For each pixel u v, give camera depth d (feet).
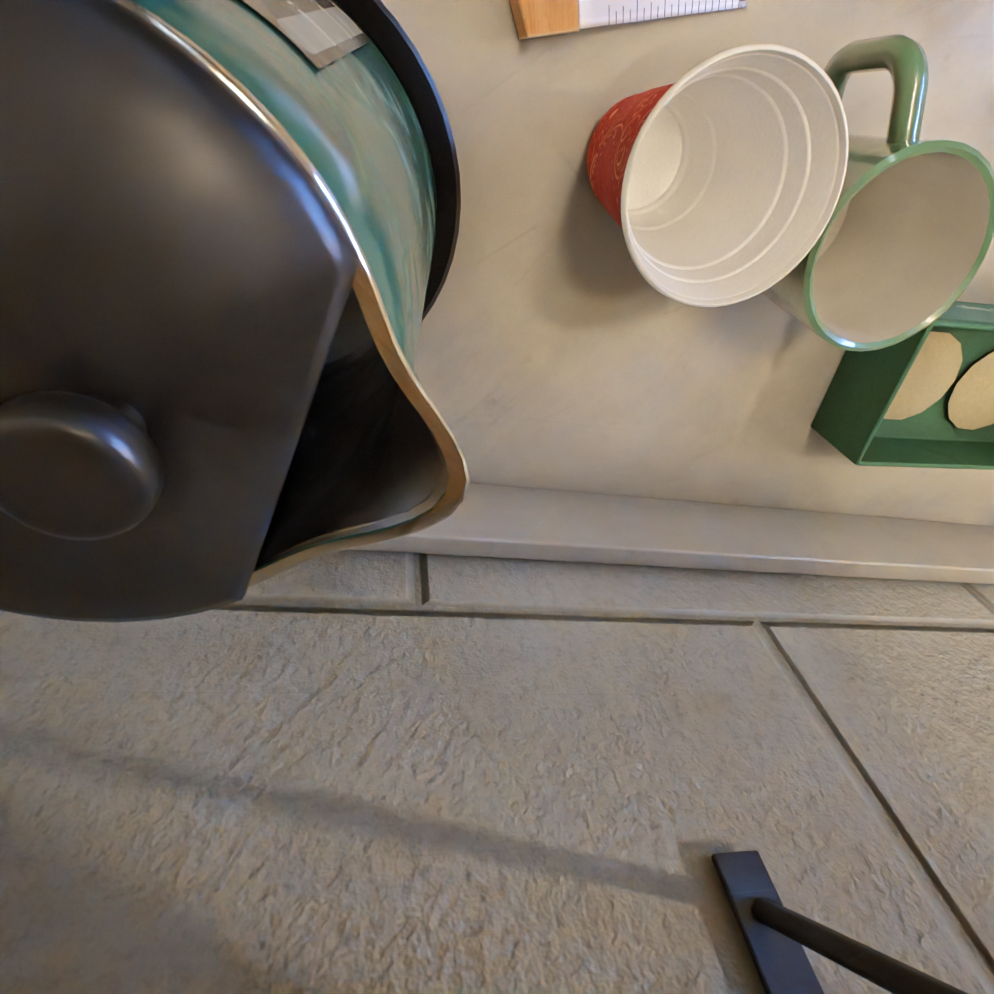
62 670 0.793
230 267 0.306
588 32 0.863
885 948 0.709
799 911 0.725
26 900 0.587
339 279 0.327
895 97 0.739
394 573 1.074
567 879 0.703
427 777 0.772
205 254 0.300
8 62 0.251
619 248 1.045
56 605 0.418
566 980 0.620
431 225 0.730
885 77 0.954
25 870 0.607
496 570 1.136
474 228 0.991
